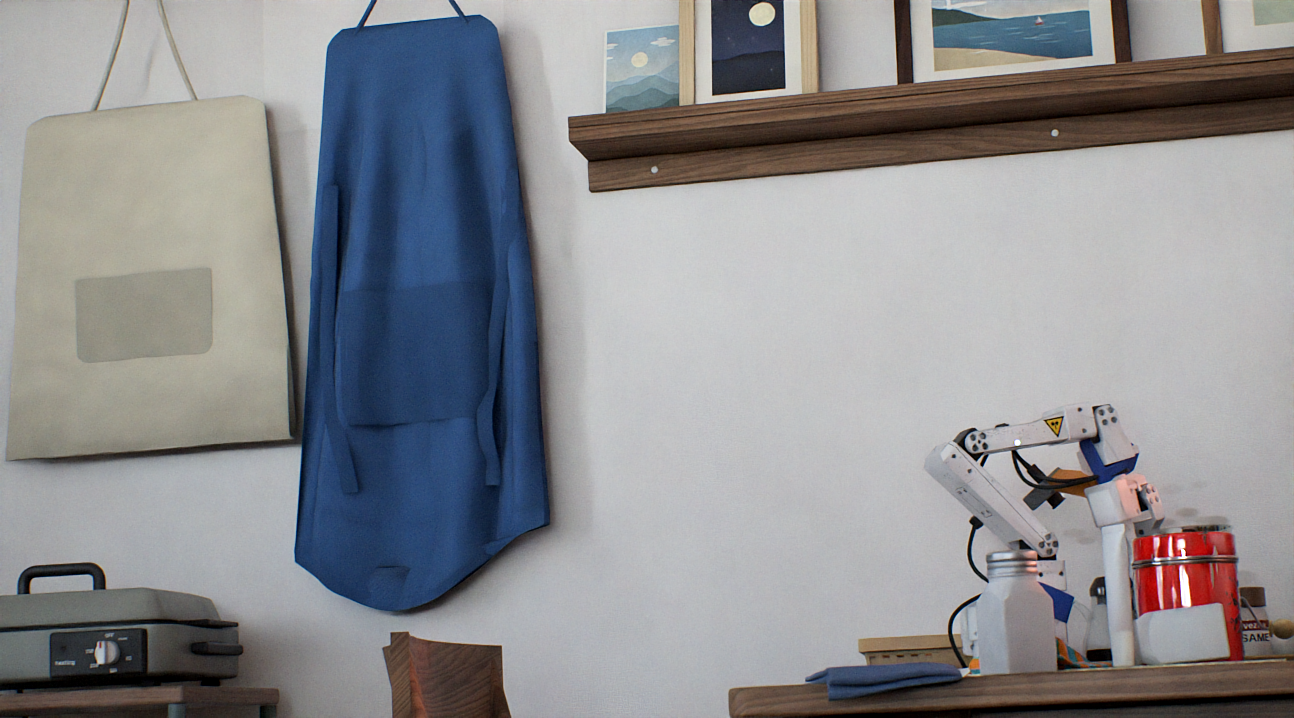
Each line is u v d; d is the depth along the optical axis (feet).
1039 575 7.063
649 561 8.564
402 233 8.811
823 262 8.612
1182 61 8.116
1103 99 8.267
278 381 8.791
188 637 8.063
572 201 8.845
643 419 8.654
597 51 8.921
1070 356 8.375
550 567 8.635
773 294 8.630
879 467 8.449
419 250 8.766
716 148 8.715
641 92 8.775
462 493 8.524
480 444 8.569
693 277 8.702
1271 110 8.331
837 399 8.520
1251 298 8.279
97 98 9.144
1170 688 5.553
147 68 9.291
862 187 8.627
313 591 8.805
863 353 8.527
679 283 8.709
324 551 8.587
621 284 8.754
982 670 5.854
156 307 8.923
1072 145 8.455
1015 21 8.511
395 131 8.870
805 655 8.394
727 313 8.654
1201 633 6.254
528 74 8.962
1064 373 8.369
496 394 8.652
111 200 9.045
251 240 8.887
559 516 8.659
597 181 8.796
